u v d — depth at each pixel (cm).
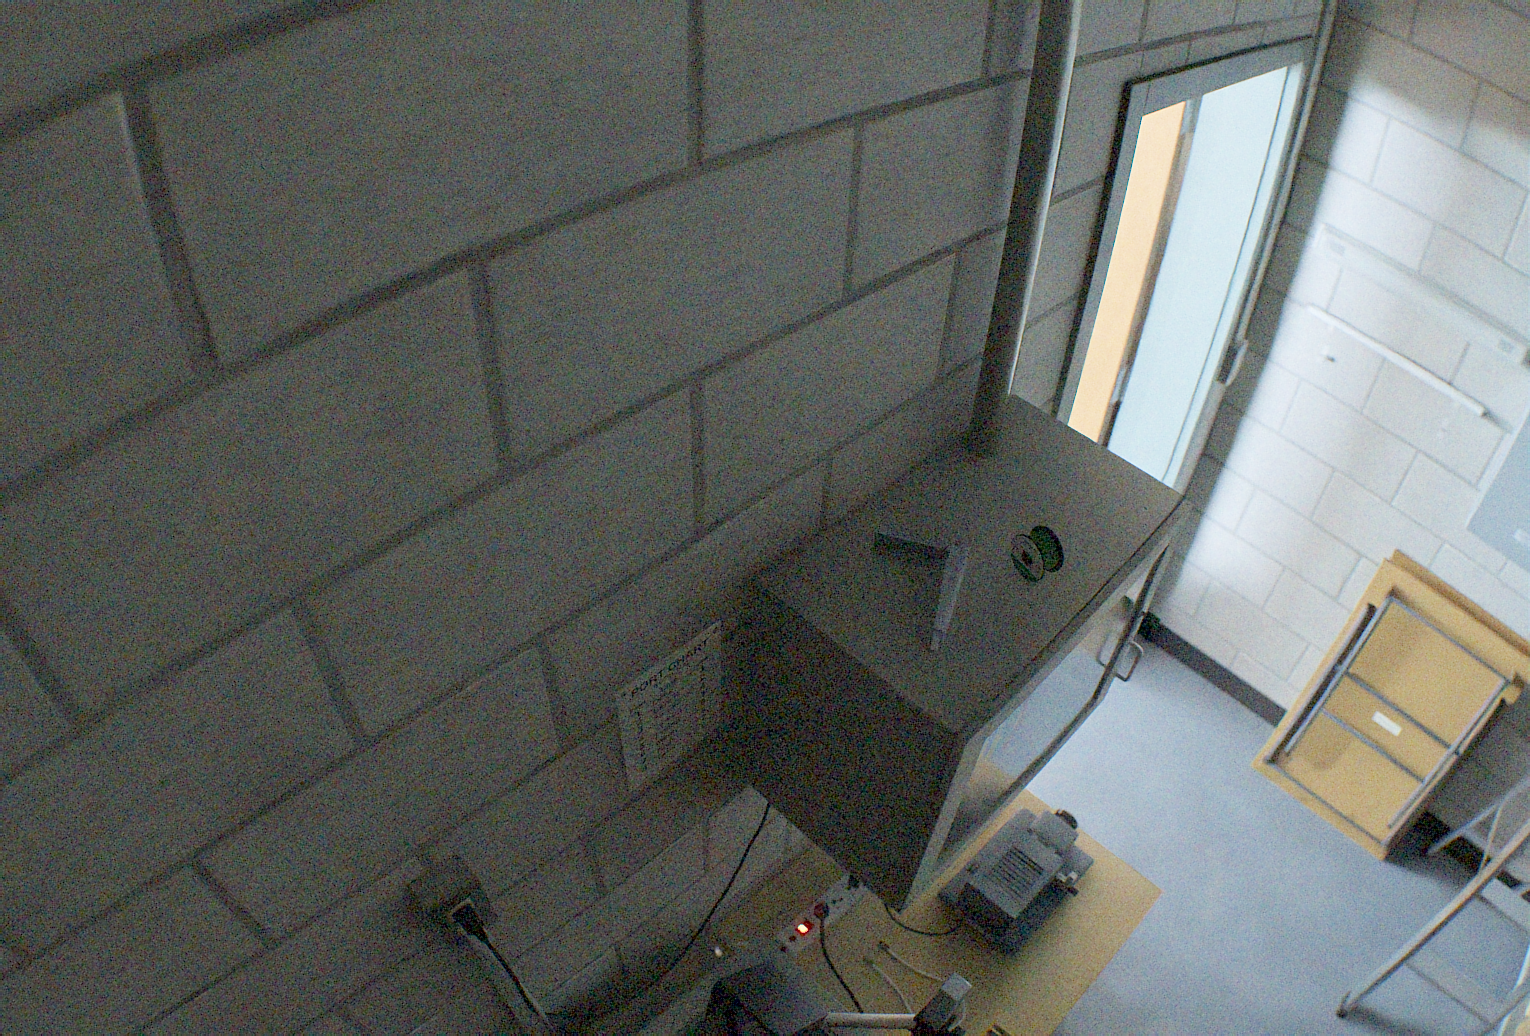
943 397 124.7
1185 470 266.6
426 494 71.1
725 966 151.5
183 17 39.6
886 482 125.4
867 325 102.8
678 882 148.5
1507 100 153.9
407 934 99.8
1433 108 170.5
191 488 55.3
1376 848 250.5
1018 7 91.3
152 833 65.1
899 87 85.2
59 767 55.5
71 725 55.2
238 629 63.6
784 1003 110.3
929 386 120.5
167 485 53.7
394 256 58.4
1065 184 119.1
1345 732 250.9
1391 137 183.1
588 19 58.7
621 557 93.1
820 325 96.6
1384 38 171.4
